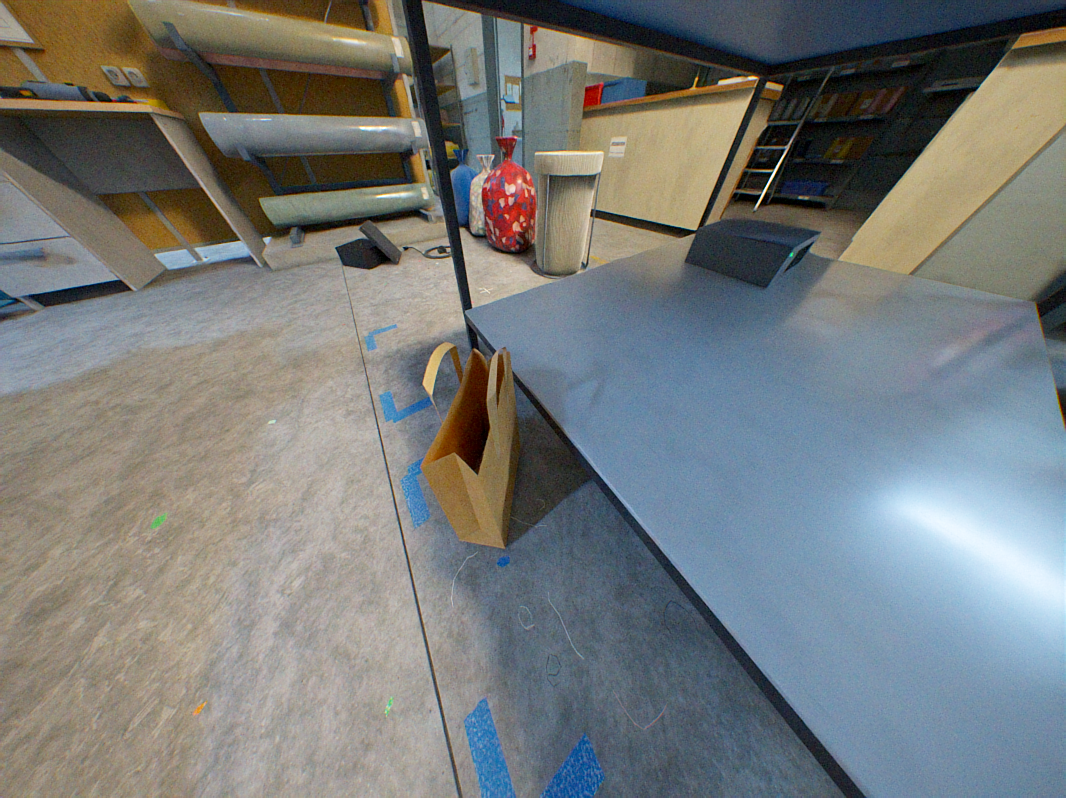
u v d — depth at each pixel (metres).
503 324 0.799
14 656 0.443
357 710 0.393
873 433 0.479
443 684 0.410
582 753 0.361
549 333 0.755
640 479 0.423
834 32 0.783
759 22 0.702
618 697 0.397
